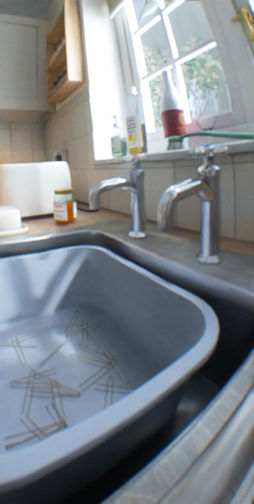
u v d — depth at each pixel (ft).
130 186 1.363
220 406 0.211
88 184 2.886
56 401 0.542
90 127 2.815
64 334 0.987
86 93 2.909
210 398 0.464
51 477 0.210
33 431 0.411
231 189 1.075
